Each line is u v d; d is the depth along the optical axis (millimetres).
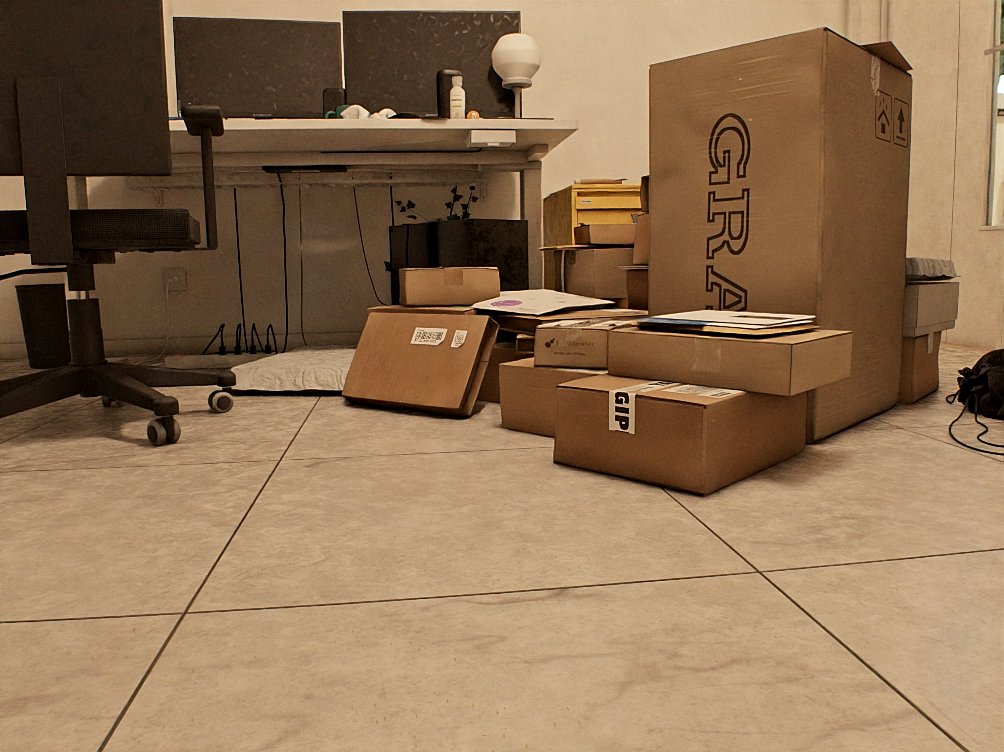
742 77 1365
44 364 2638
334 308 3144
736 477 1137
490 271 1932
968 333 2762
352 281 3138
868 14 3131
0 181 2903
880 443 1355
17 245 1337
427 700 580
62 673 619
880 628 674
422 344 1756
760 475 1172
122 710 568
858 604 723
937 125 2873
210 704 575
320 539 932
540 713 560
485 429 1541
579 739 527
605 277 2028
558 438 1258
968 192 2728
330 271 3121
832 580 780
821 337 1155
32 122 1283
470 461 1293
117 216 1380
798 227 1324
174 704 575
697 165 1457
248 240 3061
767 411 1188
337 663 637
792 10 3222
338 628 700
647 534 929
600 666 625
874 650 635
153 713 563
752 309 1405
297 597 767
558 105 3149
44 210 1310
